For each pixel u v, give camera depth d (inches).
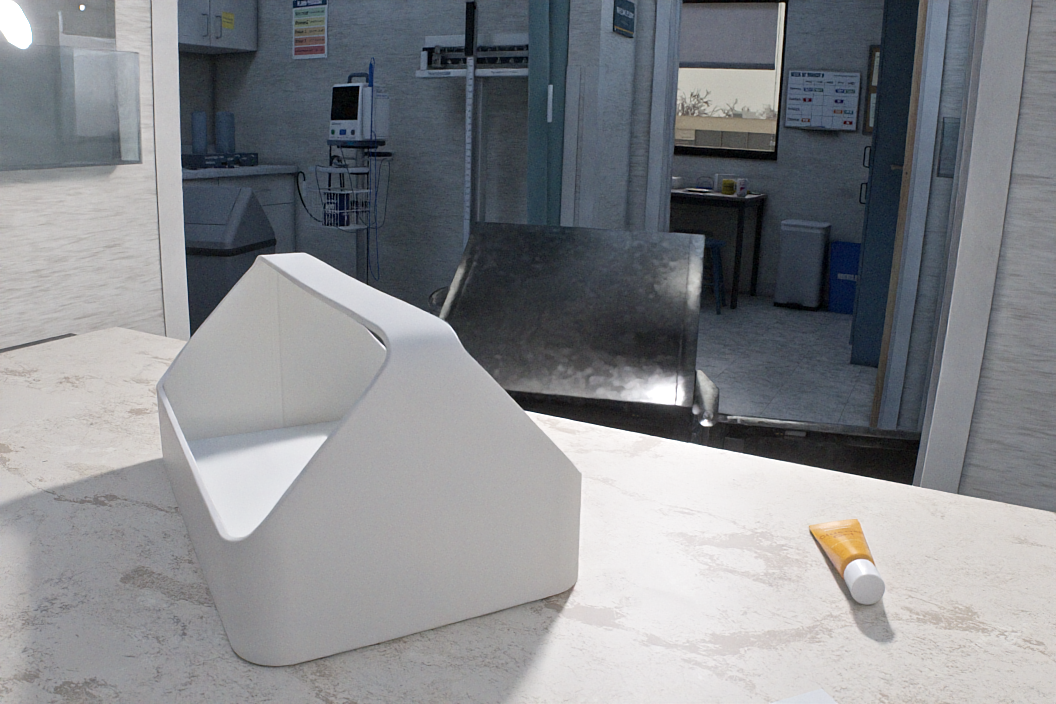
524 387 60.35
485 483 16.86
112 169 48.53
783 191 225.56
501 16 130.65
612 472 25.54
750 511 23.05
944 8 100.99
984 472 44.50
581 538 21.24
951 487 45.43
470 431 16.42
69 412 28.63
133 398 30.48
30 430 26.70
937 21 101.76
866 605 18.23
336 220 132.22
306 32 148.92
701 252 68.96
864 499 23.95
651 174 124.74
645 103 123.15
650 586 18.99
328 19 146.23
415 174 144.73
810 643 16.78
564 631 17.11
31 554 18.80
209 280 121.86
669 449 27.57
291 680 15.05
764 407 135.38
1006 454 43.75
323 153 153.18
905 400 114.93
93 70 46.08
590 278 67.81
